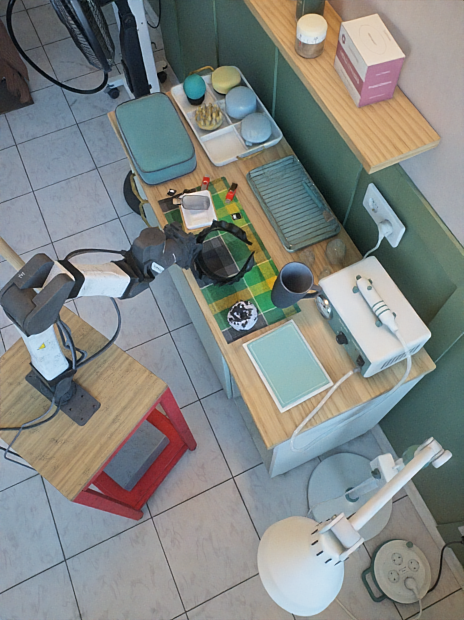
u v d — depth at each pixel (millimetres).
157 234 1131
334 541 853
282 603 900
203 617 1754
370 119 1000
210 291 1377
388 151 965
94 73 2871
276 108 1668
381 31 965
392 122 995
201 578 1804
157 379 1278
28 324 914
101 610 1770
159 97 1581
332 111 1011
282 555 901
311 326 1329
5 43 2490
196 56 2275
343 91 1032
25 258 2371
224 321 1339
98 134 2681
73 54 2939
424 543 1837
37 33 3017
